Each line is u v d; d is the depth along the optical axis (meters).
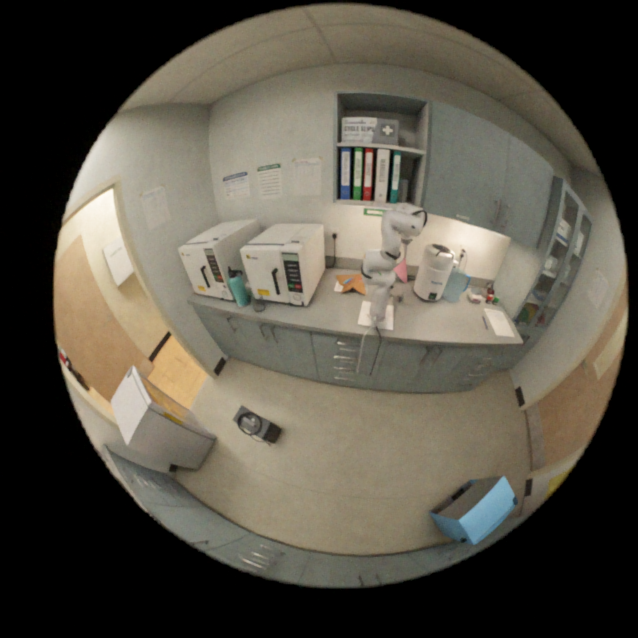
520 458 0.552
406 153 0.733
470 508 0.279
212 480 0.645
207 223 1.238
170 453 0.475
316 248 1.124
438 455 0.952
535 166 0.385
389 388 1.395
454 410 1.267
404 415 1.309
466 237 1.123
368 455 1.045
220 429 1.079
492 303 1.131
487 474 0.620
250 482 0.754
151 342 1.445
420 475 0.839
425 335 0.925
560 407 0.450
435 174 0.678
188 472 0.596
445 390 1.334
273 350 1.305
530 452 0.525
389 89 0.581
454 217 0.787
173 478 0.440
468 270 1.283
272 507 0.605
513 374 1.363
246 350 1.428
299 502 0.687
